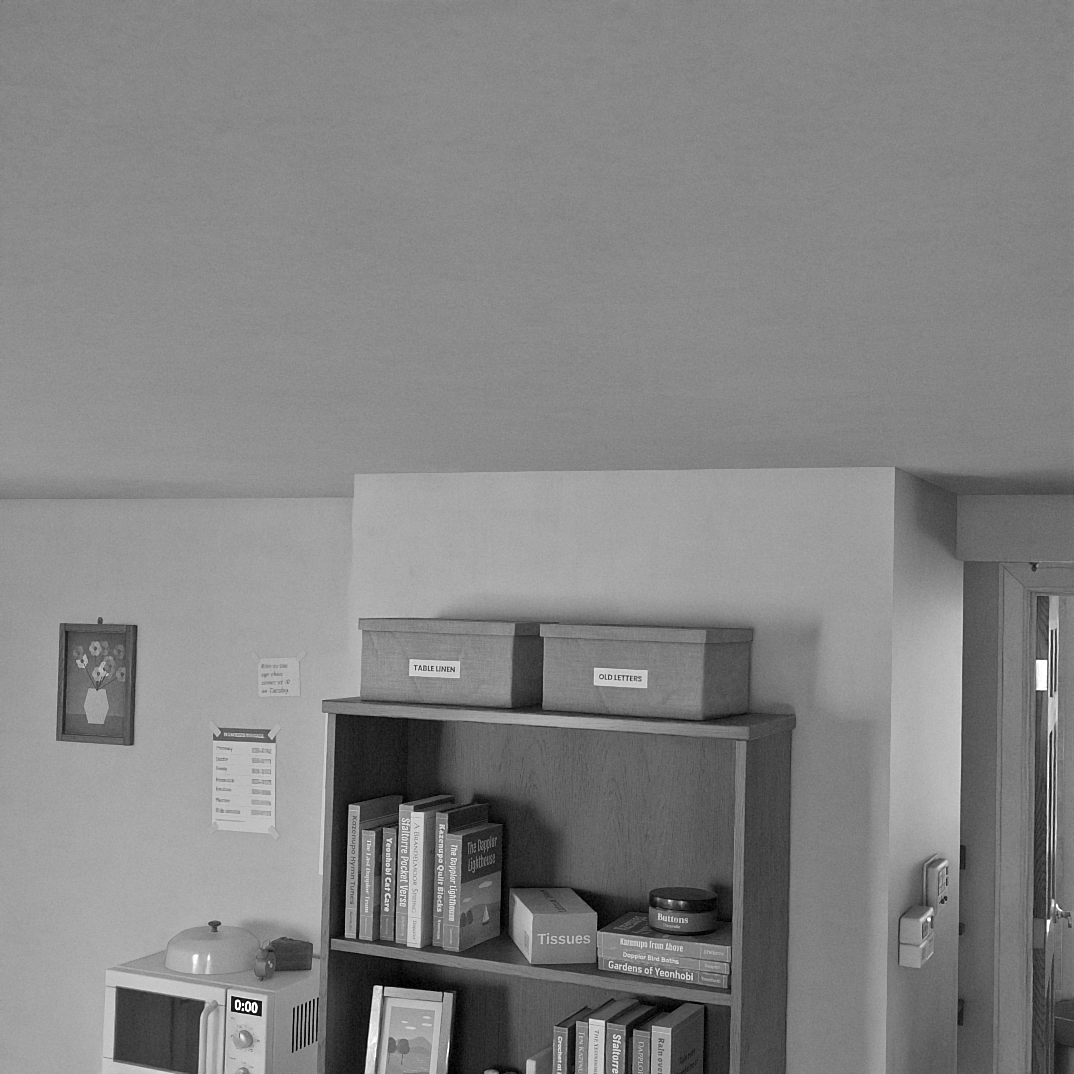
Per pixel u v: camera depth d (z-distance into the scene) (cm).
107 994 359.3
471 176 86.5
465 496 295.9
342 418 209.2
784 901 260.5
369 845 270.1
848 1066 259.1
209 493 382.7
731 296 118.6
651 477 279.7
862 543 262.6
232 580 398.3
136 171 87.2
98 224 100.3
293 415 207.1
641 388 171.8
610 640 253.6
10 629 429.9
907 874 273.5
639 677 250.6
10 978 423.5
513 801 285.4
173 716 404.3
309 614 387.7
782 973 259.6
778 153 80.5
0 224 101.0
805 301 119.9
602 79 69.7
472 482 295.4
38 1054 418.0
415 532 300.2
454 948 262.7
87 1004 411.7
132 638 408.9
